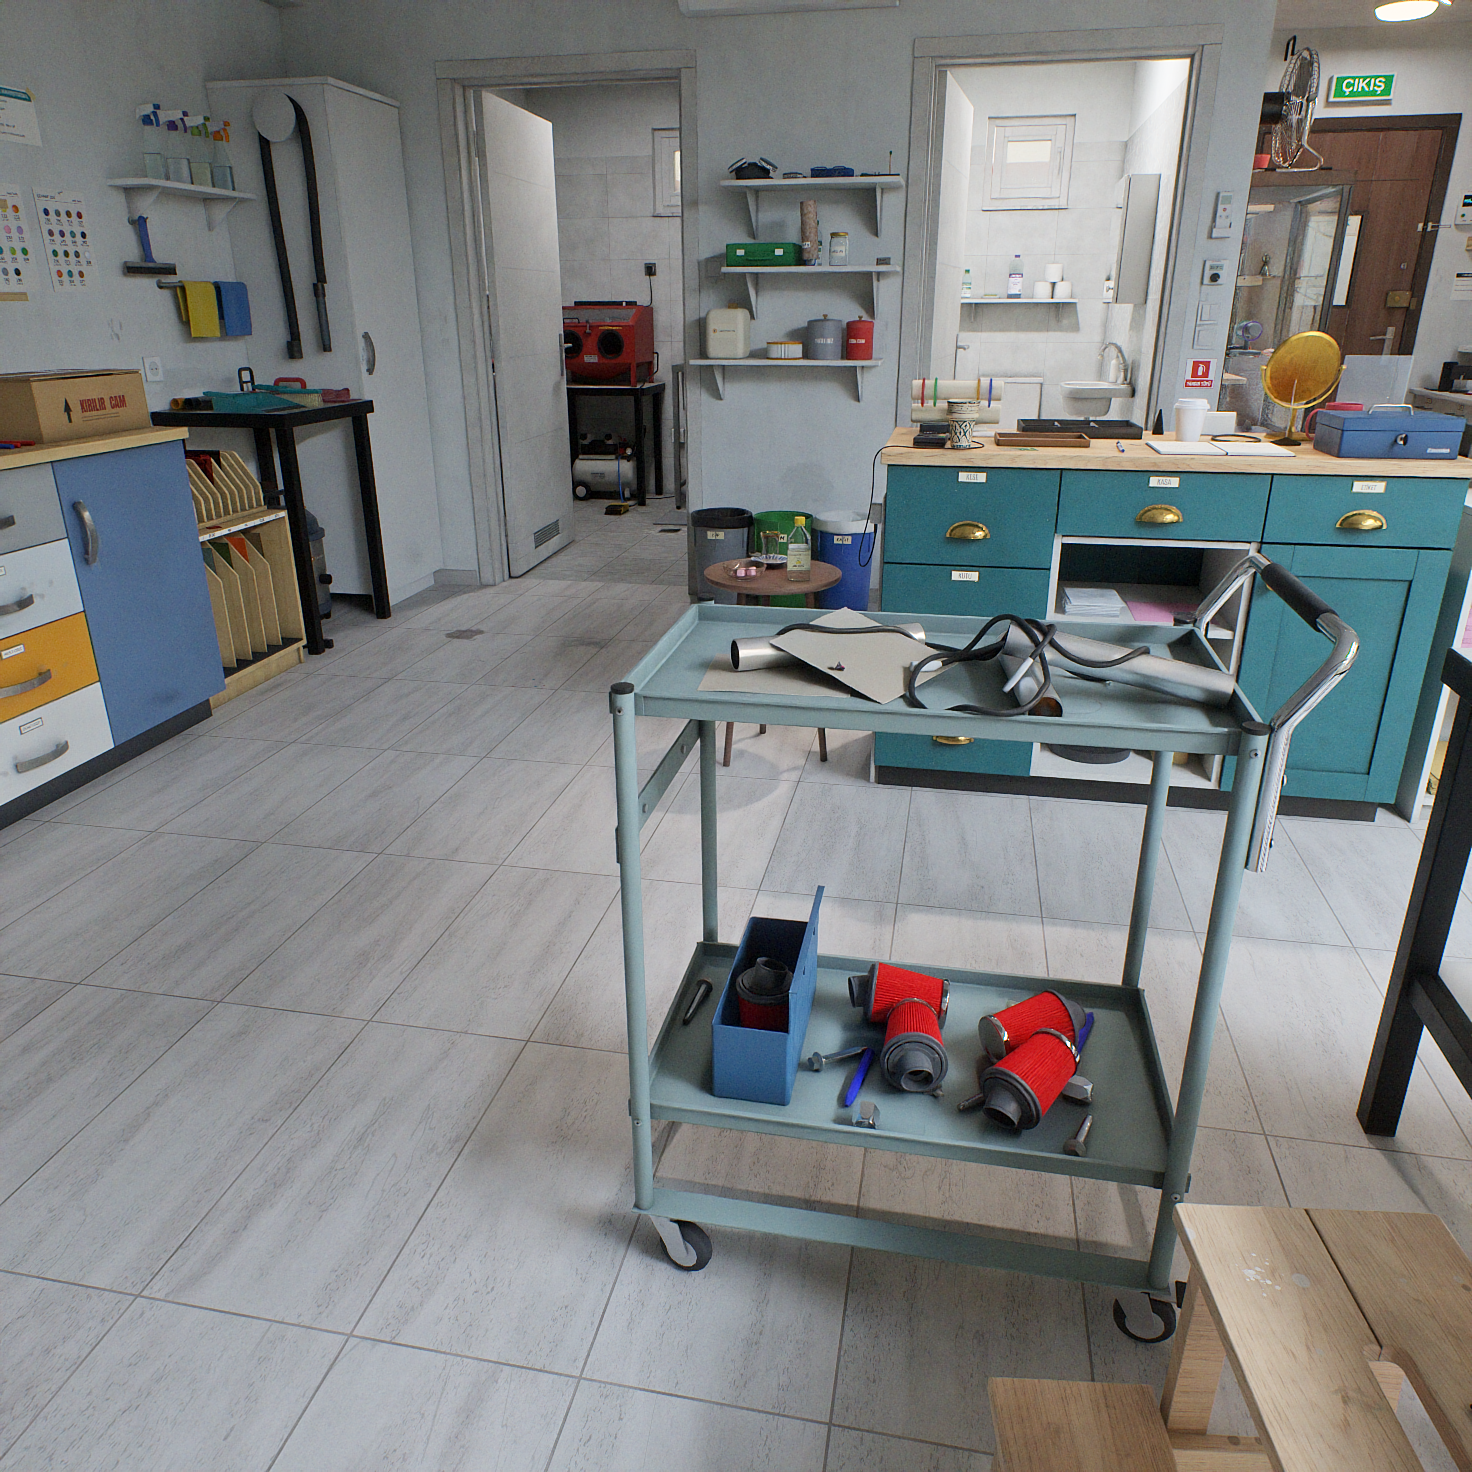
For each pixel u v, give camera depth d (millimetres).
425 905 2420
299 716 3537
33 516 2721
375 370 4459
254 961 2215
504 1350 1389
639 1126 1415
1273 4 3821
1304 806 2809
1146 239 5170
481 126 4621
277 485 4554
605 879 2526
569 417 7546
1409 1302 906
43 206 3411
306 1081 1872
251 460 4499
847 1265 1509
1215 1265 942
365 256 4329
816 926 1565
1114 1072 1517
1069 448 2654
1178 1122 1260
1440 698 2661
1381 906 2401
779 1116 1437
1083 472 2565
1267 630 2609
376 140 4349
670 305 7214
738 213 4398
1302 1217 991
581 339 6921
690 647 1470
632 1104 1407
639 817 1365
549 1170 1677
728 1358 1377
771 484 4756
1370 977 2149
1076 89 6350
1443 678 1537
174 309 4007
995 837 2718
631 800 1250
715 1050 1445
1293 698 1071
